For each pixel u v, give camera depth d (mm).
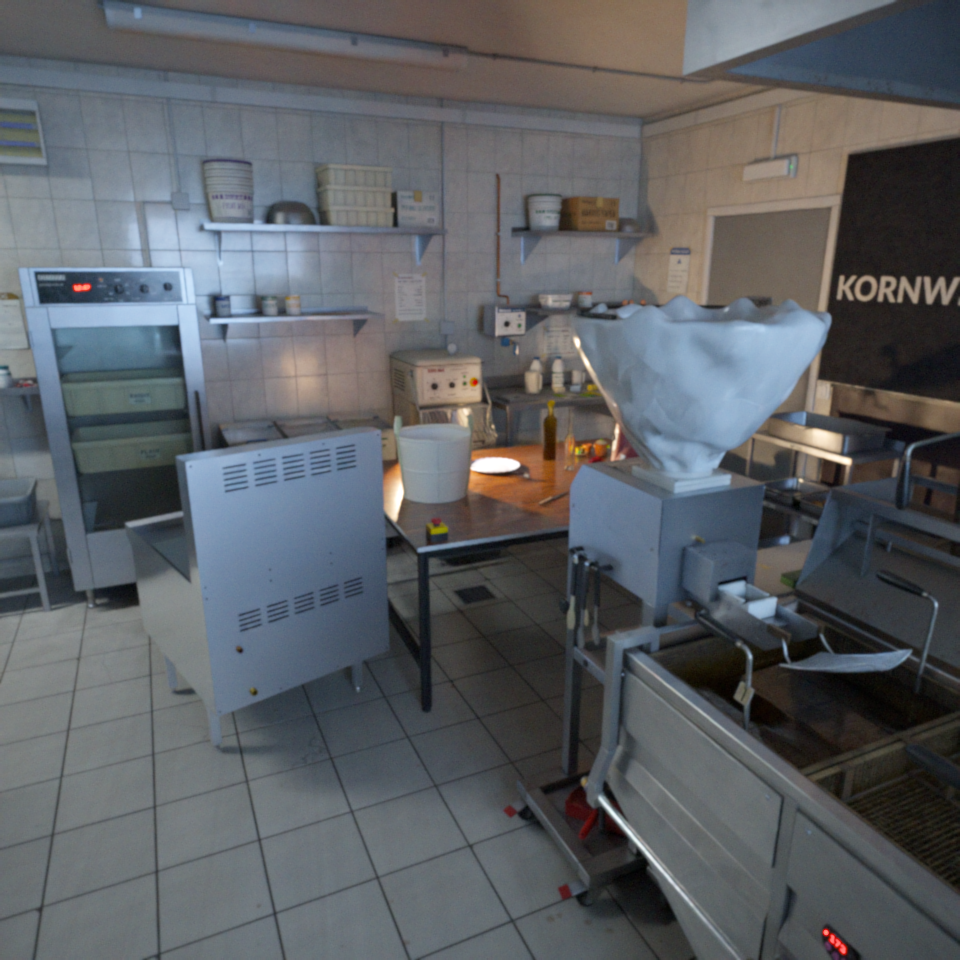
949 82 1472
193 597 2433
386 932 1989
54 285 3368
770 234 4254
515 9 2954
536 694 3088
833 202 3833
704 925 1424
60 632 3608
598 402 4864
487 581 4187
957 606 1679
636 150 5204
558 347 5358
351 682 3175
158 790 2525
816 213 3952
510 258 5022
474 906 2069
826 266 3916
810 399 4115
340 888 2129
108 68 3806
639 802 1698
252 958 1916
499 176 4814
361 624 2802
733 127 4413
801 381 4177
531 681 3183
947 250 3317
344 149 4389
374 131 4433
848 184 3731
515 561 4470
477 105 4650
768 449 4465
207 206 4165
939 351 3405
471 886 2136
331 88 4271
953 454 3415
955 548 1732
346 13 3003
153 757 2696
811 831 1222
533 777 2396
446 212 4750
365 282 4652
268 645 2557
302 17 3053
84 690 3117
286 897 2099
